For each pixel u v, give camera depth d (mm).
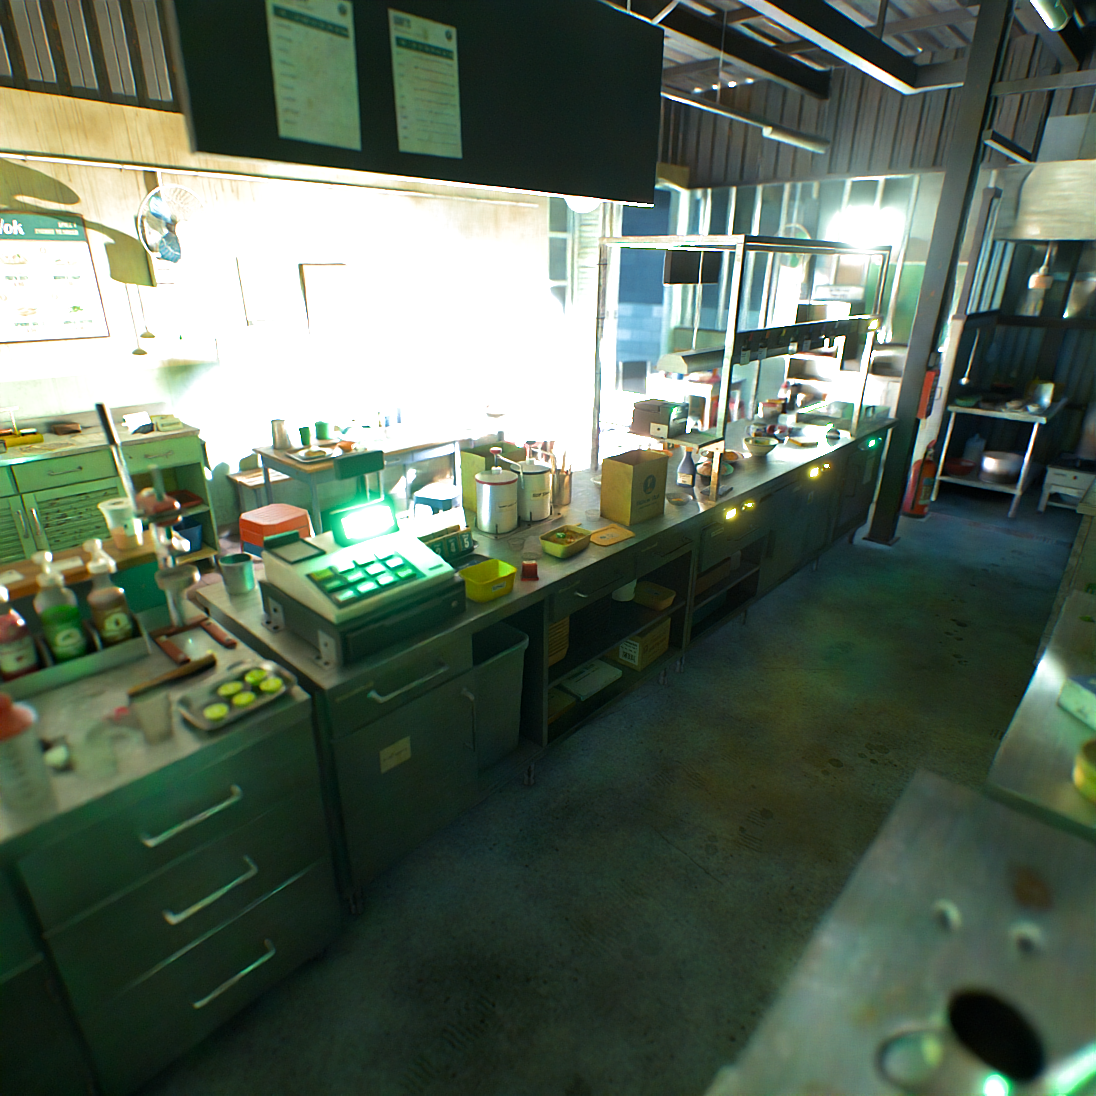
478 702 2200
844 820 2411
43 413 3822
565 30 2029
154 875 1391
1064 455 5478
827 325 3218
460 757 2096
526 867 2210
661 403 2748
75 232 3695
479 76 1855
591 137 2225
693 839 2324
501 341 6215
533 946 1955
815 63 6254
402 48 1674
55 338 3756
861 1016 924
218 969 1574
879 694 3123
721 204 9871
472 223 5628
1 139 3393
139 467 3804
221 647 1747
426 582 1829
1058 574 4367
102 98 3691
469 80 1836
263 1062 1665
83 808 1246
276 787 1557
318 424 4328
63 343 3803
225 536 4791
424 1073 1646
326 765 1737
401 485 5814
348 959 1913
